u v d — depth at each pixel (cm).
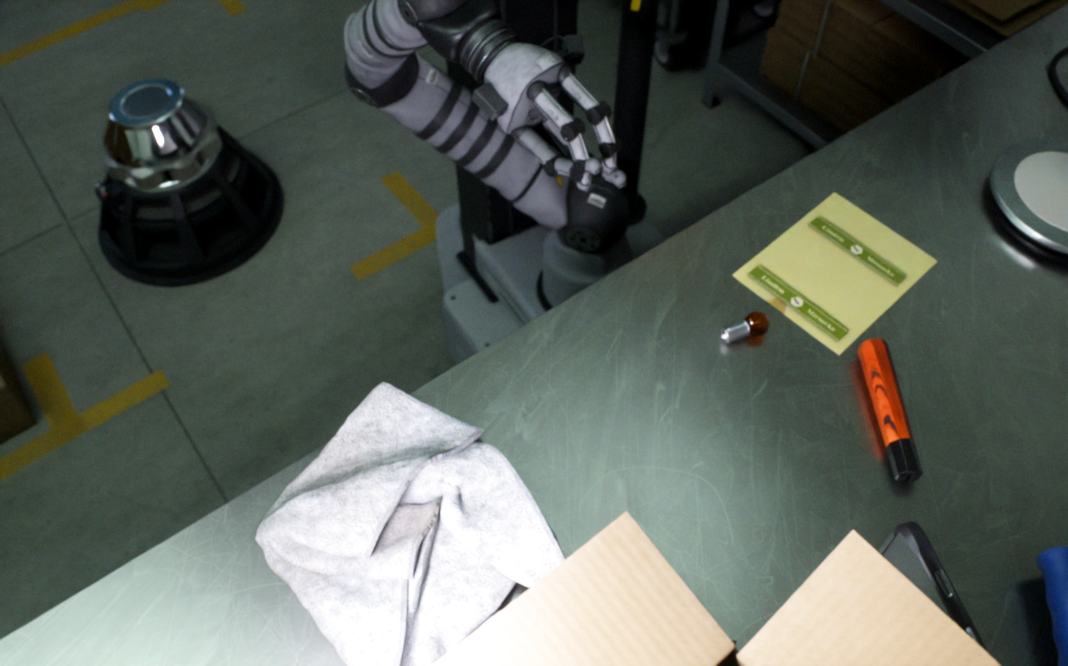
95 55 254.9
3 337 196.4
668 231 214.3
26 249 211.5
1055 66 110.4
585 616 58.2
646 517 75.9
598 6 266.4
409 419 80.5
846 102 206.1
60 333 197.1
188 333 197.1
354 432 79.4
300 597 70.0
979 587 72.2
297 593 70.4
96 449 180.2
